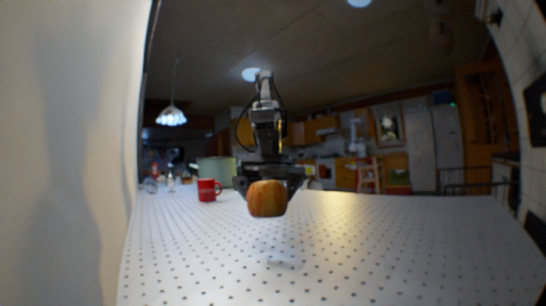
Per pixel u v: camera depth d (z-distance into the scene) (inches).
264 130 13.06
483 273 2.72
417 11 42.18
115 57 8.55
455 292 3.04
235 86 135.65
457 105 80.66
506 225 3.97
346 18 59.03
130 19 9.65
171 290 6.52
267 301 6.24
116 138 12.69
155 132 248.19
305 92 157.22
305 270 8.53
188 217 19.39
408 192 78.25
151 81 104.00
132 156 29.34
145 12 17.06
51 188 2.33
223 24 63.70
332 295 6.07
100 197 6.84
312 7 54.81
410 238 9.06
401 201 17.56
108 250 6.20
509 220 4.07
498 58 28.22
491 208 7.05
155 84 109.88
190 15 54.33
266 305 5.97
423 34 55.25
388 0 42.38
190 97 147.53
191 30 63.89
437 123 93.39
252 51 88.30
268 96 22.52
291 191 12.68
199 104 169.82
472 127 50.61
